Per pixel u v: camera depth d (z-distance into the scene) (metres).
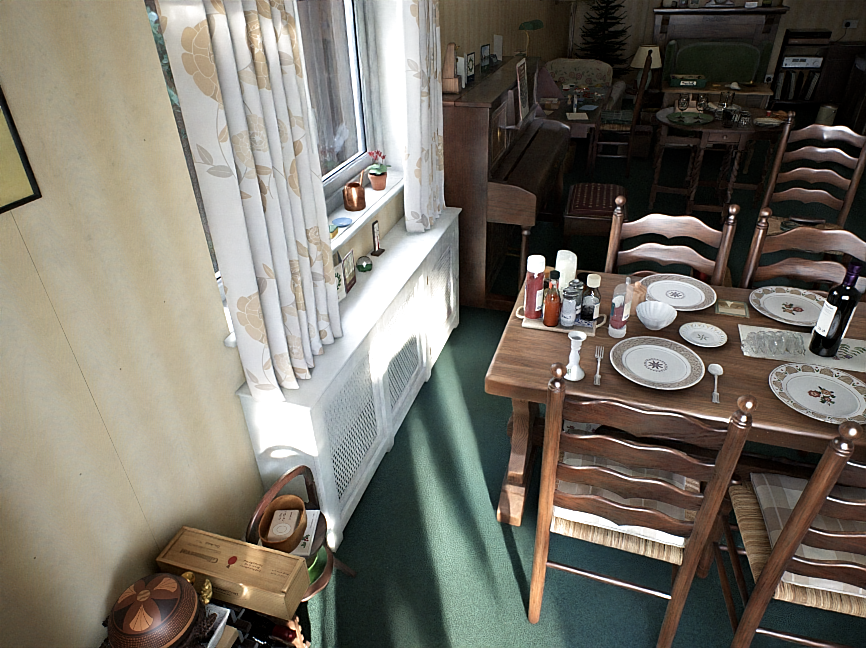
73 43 1.134
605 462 1.745
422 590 1.980
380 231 2.724
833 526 1.528
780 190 5.049
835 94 7.184
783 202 4.816
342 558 2.095
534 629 1.855
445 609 1.920
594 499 1.494
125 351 1.366
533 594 1.801
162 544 1.587
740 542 2.102
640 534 1.554
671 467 1.342
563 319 1.896
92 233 1.235
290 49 1.498
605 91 5.435
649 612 1.891
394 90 2.792
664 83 5.506
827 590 1.425
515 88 3.255
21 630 1.212
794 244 2.066
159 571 1.592
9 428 1.122
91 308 1.260
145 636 1.239
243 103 1.419
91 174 1.213
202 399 1.660
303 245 1.740
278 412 1.806
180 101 1.334
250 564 1.508
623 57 8.060
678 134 5.970
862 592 1.395
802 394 1.610
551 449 1.446
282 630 1.620
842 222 3.265
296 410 1.774
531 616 1.855
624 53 8.032
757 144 6.214
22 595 1.202
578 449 1.417
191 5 1.210
